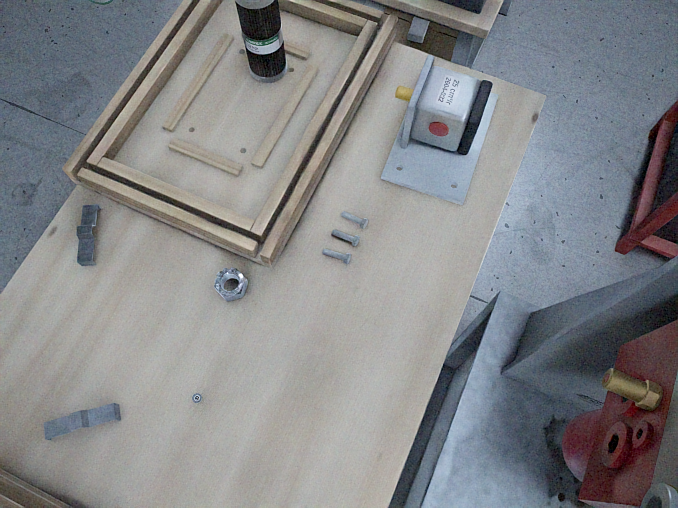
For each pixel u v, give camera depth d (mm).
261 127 964
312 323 899
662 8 2234
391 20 1010
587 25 2203
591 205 1919
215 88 993
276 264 935
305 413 848
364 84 976
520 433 962
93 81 2106
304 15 1044
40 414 848
